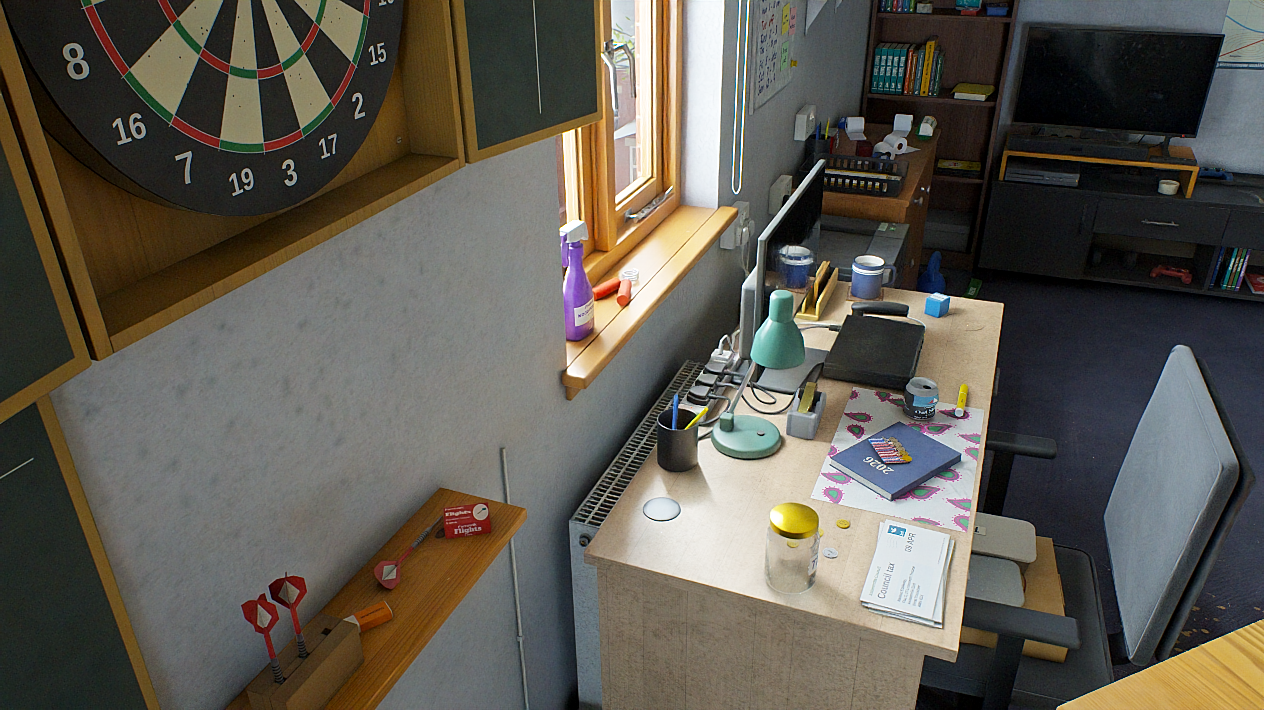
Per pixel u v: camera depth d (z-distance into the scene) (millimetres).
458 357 1331
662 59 2250
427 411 1278
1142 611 1593
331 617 1039
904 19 4324
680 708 1708
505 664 1664
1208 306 4127
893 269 2474
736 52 2353
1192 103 3886
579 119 1260
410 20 1044
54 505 758
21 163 614
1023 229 4162
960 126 4440
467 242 1301
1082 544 2740
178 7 742
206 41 772
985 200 4568
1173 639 1584
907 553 1583
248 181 840
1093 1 4036
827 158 3274
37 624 762
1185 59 3827
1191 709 1253
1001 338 3885
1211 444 1477
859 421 1963
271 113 852
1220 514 1444
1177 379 1687
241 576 991
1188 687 1285
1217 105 4038
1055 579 1868
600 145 1949
